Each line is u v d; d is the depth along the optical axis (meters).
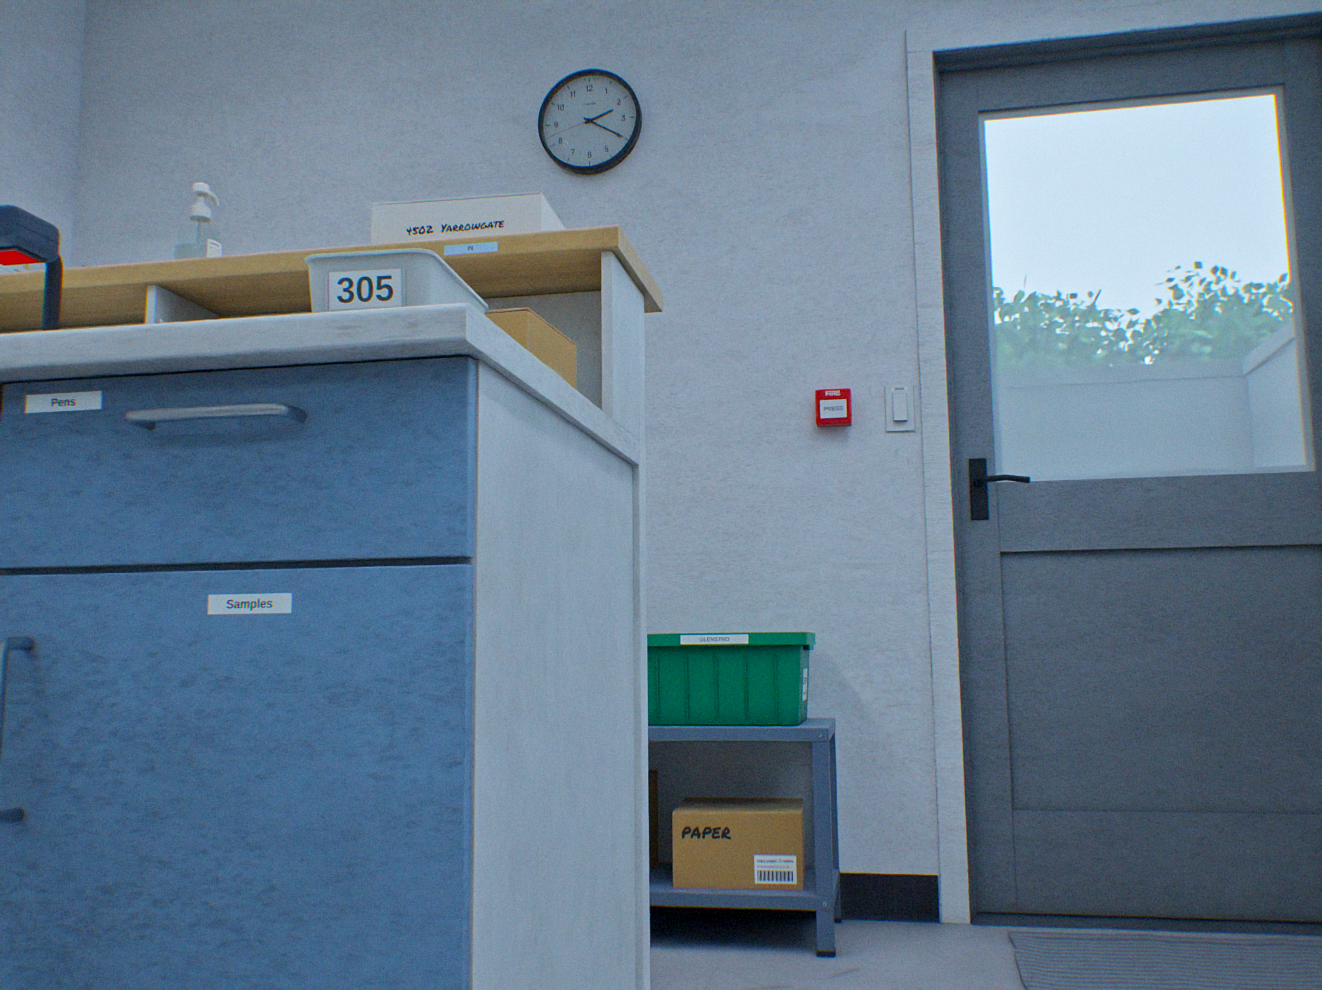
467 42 3.238
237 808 0.948
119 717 0.978
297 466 0.977
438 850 0.913
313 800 0.937
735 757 2.850
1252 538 2.769
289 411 0.956
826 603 2.857
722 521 2.931
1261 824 2.686
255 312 1.694
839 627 2.844
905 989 2.187
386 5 3.301
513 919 1.015
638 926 1.485
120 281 1.559
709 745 2.865
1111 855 2.736
